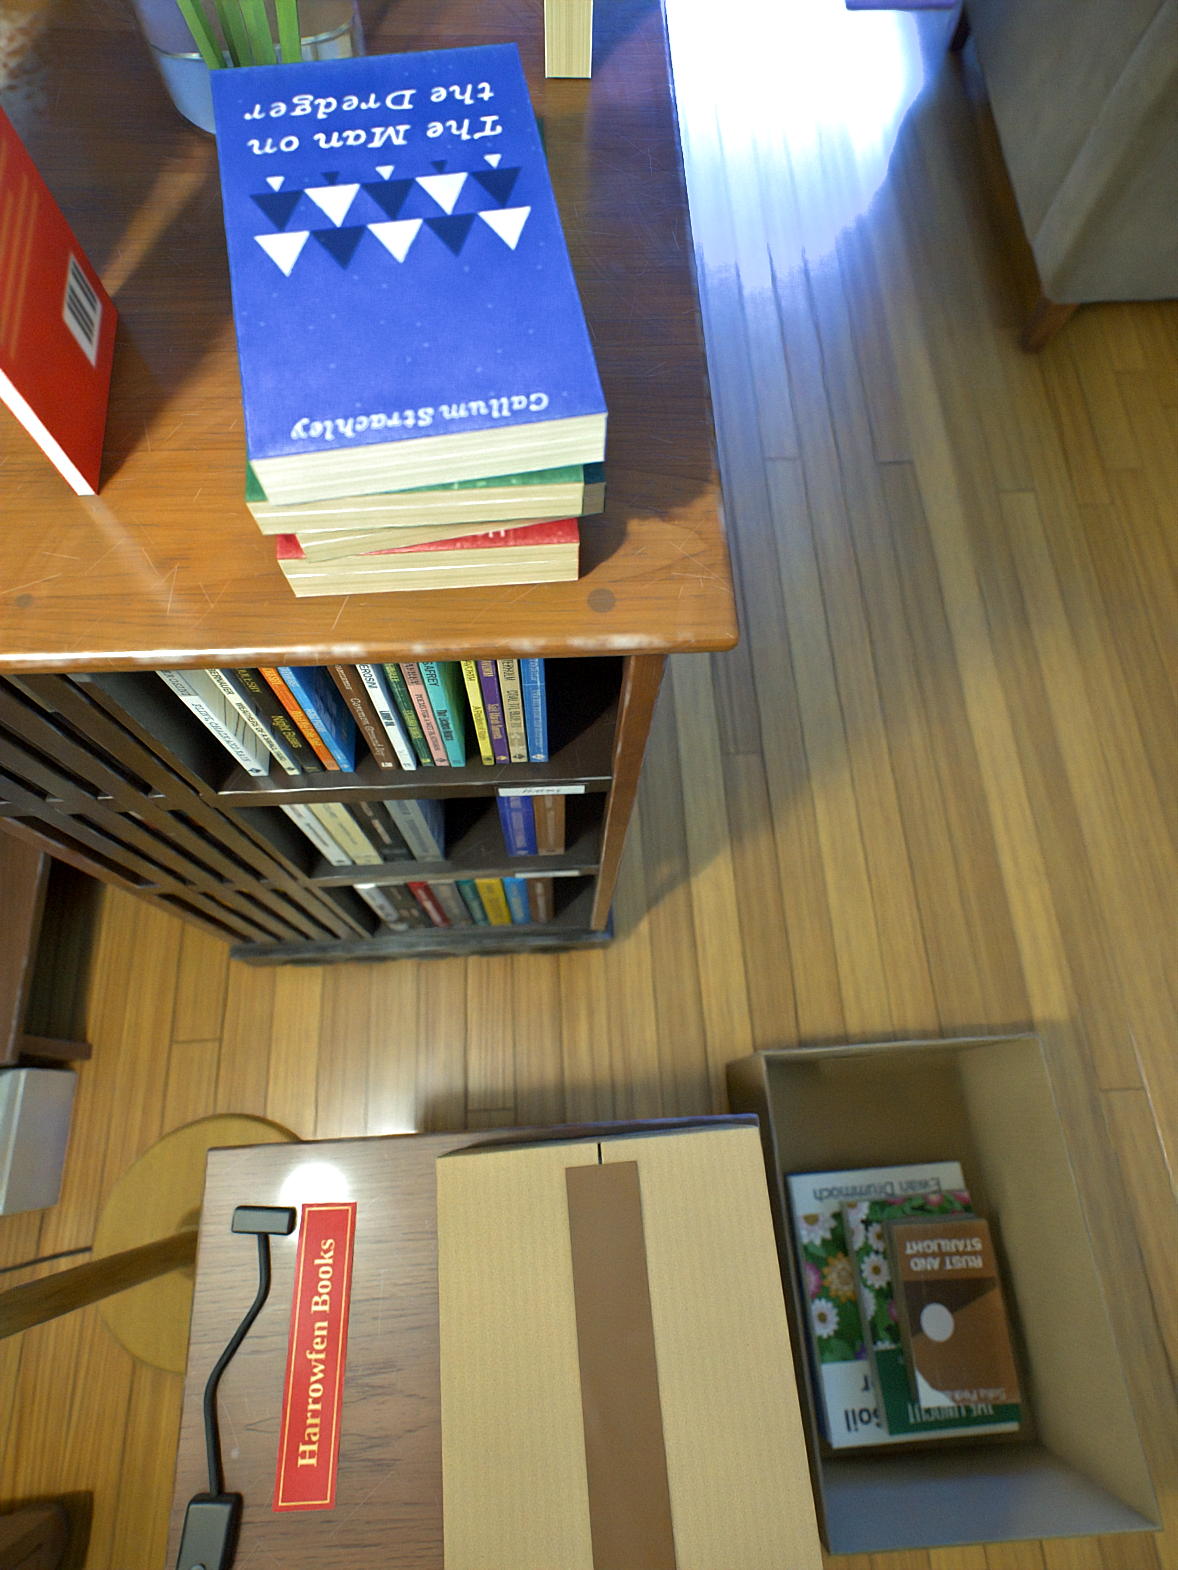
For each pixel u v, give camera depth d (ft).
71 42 1.753
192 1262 3.492
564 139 1.710
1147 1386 3.742
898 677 4.808
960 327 5.640
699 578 1.396
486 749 2.062
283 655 1.341
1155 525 5.176
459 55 1.301
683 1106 4.047
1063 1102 4.100
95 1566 3.457
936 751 4.668
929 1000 4.237
